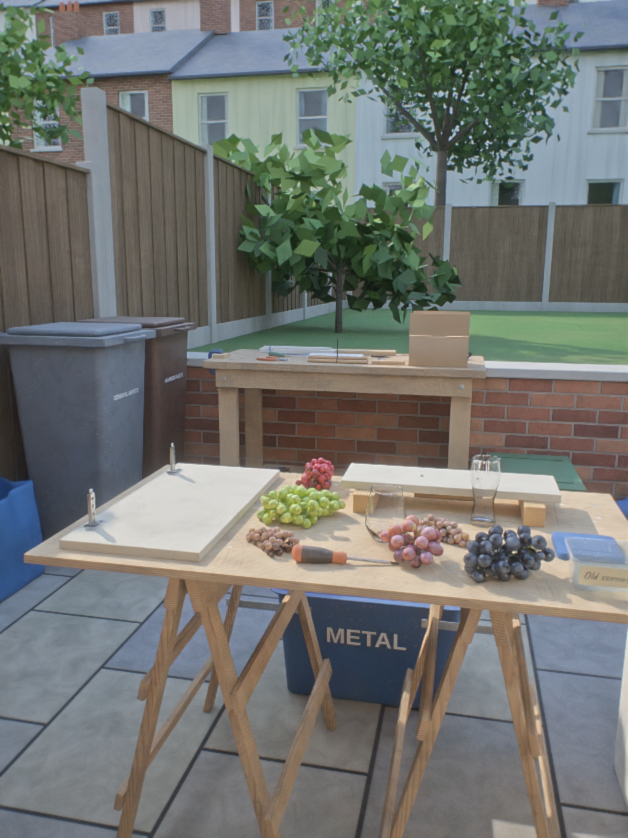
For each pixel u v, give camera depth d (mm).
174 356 3630
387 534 1350
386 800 1473
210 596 1368
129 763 1833
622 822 1645
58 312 3612
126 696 2124
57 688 2162
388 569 1304
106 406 2977
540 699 2124
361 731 1968
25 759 1845
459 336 3108
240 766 1824
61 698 2111
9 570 2748
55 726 1980
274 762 1840
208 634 1361
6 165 3152
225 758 1854
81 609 2673
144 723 1435
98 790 1736
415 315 3088
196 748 1893
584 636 2496
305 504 1515
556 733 1965
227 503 1616
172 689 2161
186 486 1744
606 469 3592
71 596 2780
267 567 1310
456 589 1223
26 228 3317
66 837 1591
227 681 1373
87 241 3873
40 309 3458
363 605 2010
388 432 3797
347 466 3886
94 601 2739
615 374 3468
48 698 2111
